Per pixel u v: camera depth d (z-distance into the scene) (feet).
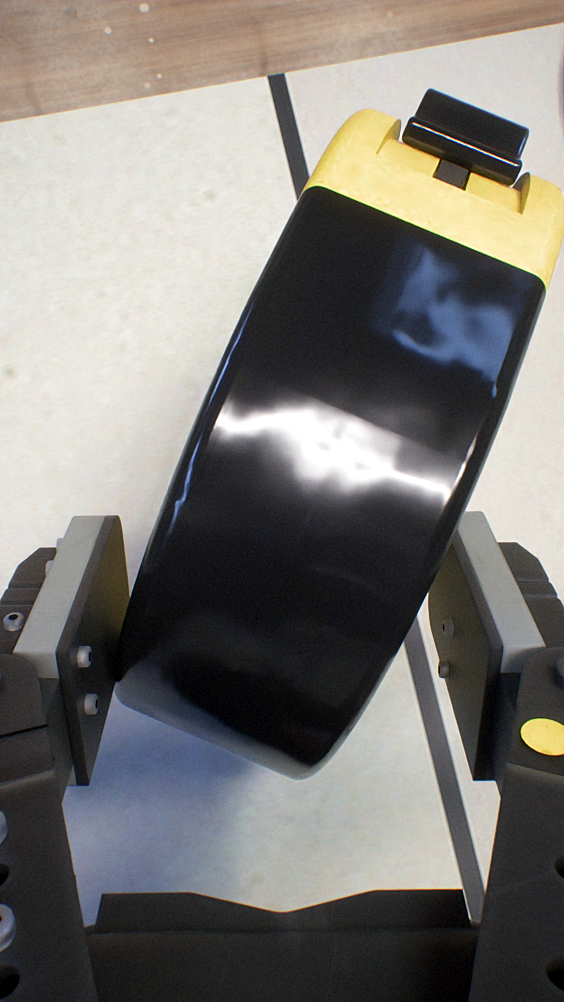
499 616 0.346
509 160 0.422
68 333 0.703
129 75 0.751
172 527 0.350
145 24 0.760
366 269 0.355
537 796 0.237
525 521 0.693
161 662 0.387
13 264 0.710
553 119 0.753
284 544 0.345
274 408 0.339
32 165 0.725
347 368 0.341
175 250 0.718
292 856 0.644
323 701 0.372
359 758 0.657
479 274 0.361
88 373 0.698
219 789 0.649
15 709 0.294
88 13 0.759
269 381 0.340
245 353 0.341
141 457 0.688
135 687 0.412
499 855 0.219
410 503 0.338
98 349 0.702
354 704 0.368
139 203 0.724
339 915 0.230
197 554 0.352
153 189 0.727
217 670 0.379
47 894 0.210
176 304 0.711
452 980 0.210
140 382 0.699
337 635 0.353
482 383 0.343
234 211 0.726
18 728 0.286
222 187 0.729
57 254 0.714
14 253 0.712
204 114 0.740
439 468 0.338
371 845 0.647
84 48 0.753
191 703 0.404
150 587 0.363
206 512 0.346
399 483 0.338
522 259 0.367
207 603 0.360
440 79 0.755
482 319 0.353
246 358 0.341
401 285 0.354
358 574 0.344
